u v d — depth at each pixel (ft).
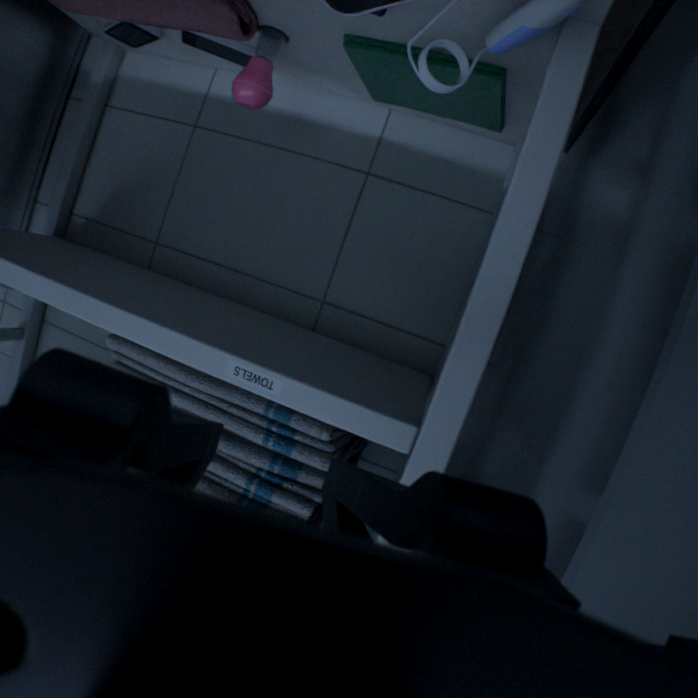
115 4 1.735
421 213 2.346
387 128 2.349
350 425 1.311
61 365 0.236
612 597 0.552
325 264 2.448
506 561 0.246
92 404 0.229
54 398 0.225
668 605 0.539
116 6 1.743
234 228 2.527
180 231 2.586
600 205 1.095
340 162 2.403
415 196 2.346
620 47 1.449
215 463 1.476
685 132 0.664
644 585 0.544
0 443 0.183
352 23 1.588
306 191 2.444
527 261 2.179
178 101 2.548
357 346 2.443
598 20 1.114
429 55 1.603
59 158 2.716
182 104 2.544
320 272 2.455
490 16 1.280
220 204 2.534
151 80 2.573
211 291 2.571
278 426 1.427
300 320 2.489
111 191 2.656
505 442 1.249
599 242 0.999
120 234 2.659
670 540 0.536
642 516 0.541
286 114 2.439
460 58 1.344
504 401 1.493
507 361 1.732
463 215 2.309
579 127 1.881
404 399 1.567
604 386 0.689
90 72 2.647
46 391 0.225
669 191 0.668
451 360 1.251
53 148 2.722
